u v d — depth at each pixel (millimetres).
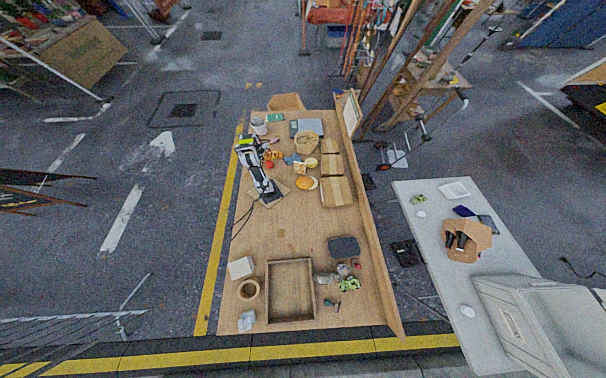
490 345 688
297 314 656
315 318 623
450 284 796
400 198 1032
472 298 769
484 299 748
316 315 627
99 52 2587
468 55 1357
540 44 3560
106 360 1107
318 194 932
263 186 767
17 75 2427
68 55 2230
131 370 1088
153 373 1097
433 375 1051
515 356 643
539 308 748
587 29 3306
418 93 1667
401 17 4143
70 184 1827
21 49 1807
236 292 696
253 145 632
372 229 734
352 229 834
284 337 1189
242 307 671
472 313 724
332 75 2797
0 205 1417
